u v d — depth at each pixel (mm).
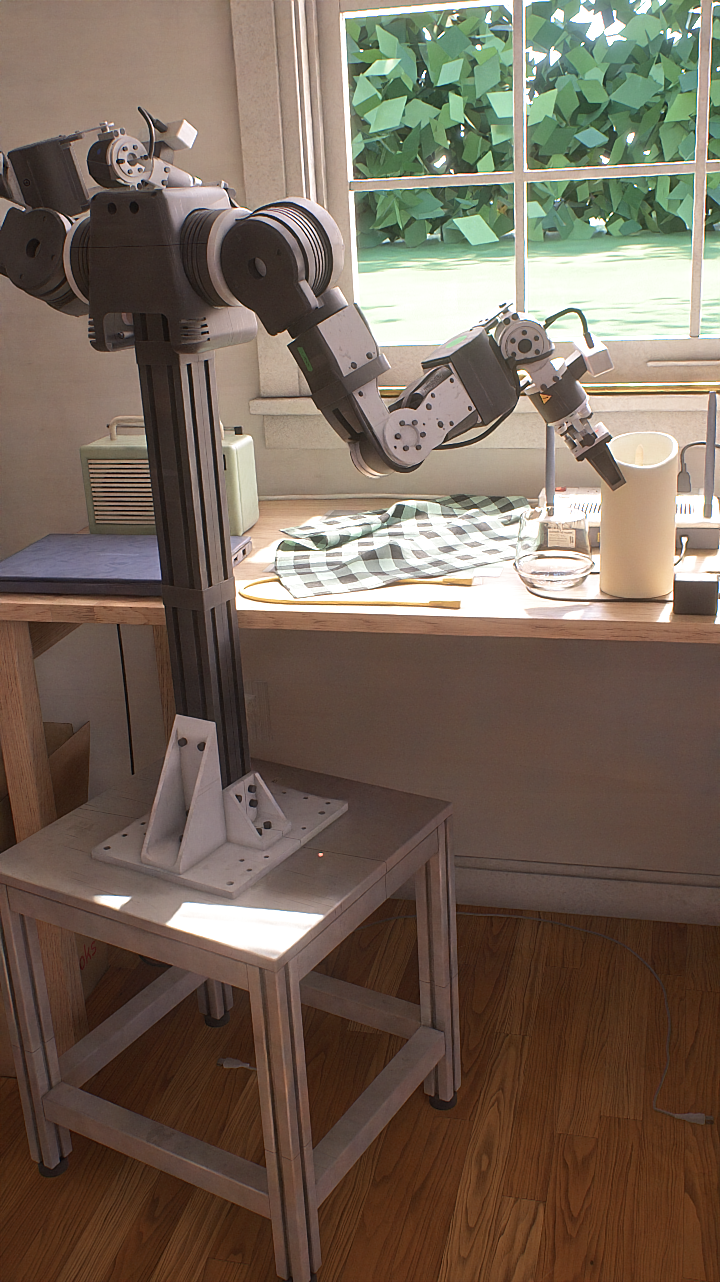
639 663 2076
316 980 1865
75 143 2004
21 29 1963
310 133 1933
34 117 2005
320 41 1917
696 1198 1613
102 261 1339
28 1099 1669
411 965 2128
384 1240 1575
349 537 1791
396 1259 1546
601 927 2206
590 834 2204
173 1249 1579
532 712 2151
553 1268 1521
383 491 2080
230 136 1943
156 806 1523
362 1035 1959
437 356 1363
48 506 2237
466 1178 1666
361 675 2204
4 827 1776
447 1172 1678
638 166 1877
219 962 1384
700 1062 1859
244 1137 1760
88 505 1877
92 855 1559
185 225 1301
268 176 1933
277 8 1854
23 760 1705
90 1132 1619
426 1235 1579
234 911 1428
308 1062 1904
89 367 2128
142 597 1604
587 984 2053
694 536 1669
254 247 1248
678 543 1677
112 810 1681
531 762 2184
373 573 1634
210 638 1479
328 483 2098
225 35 1894
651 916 2215
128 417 1864
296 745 2283
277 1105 1406
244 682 2258
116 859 1537
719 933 2171
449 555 1704
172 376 1388
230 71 1910
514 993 2040
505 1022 1971
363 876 1486
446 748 2213
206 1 1884
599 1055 1885
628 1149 1701
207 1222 1617
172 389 1392
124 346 1407
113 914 1451
